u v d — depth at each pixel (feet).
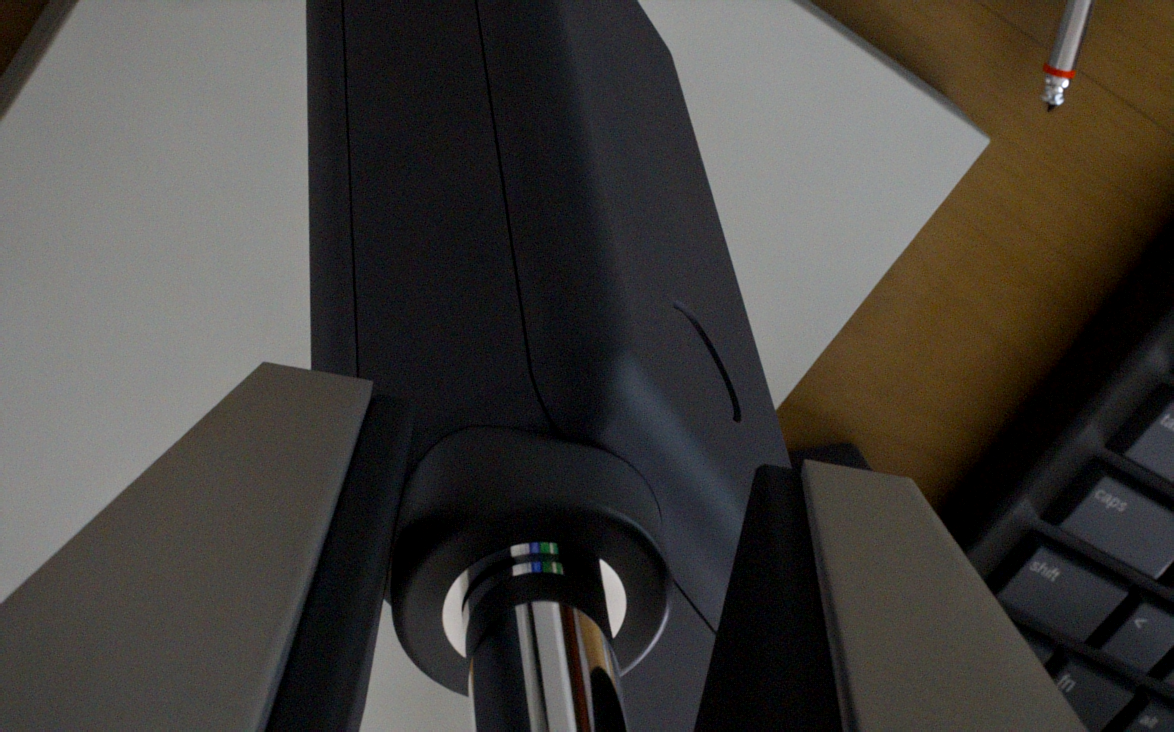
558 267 0.324
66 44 1.103
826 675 0.246
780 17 1.190
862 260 1.277
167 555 0.234
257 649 0.218
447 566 0.298
